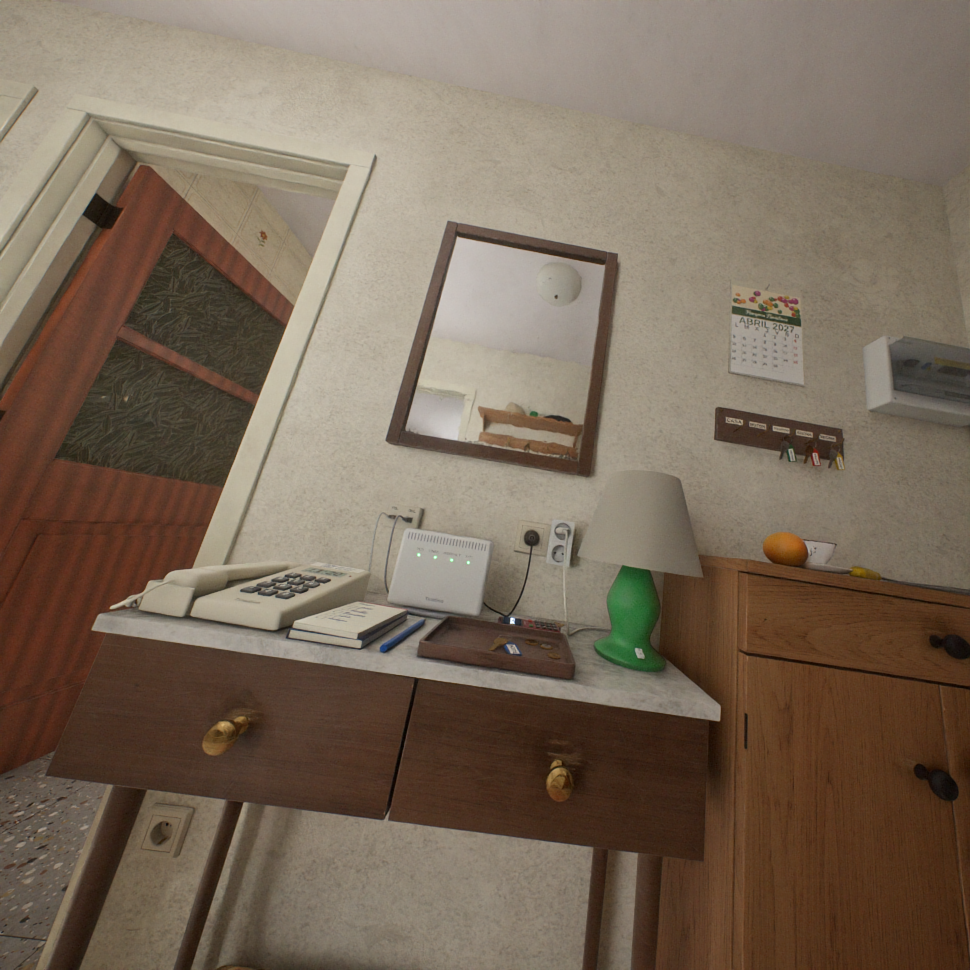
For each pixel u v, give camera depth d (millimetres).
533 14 874
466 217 927
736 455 824
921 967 379
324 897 579
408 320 842
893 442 865
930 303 979
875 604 469
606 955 589
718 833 435
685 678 465
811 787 411
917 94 905
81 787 916
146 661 365
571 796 366
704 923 433
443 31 930
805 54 867
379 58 1006
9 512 852
